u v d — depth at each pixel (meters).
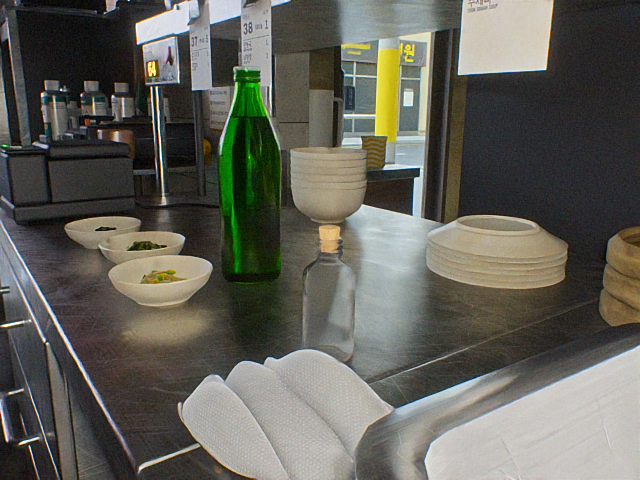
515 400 0.162
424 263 0.659
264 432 0.290
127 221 0.773
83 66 1.940
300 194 0.863
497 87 1.019
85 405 0.386
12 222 0.870
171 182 2.020
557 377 0.175
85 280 0.583
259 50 0.667
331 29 0.828
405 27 0.801
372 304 0.519
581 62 0.878
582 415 0.184
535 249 0.572
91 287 0.560
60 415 0.564
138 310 0.498
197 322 0.471
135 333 0.447
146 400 0.345
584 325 0.473
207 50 0.790
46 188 0.864
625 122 0.832
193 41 0.827
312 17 0.720
